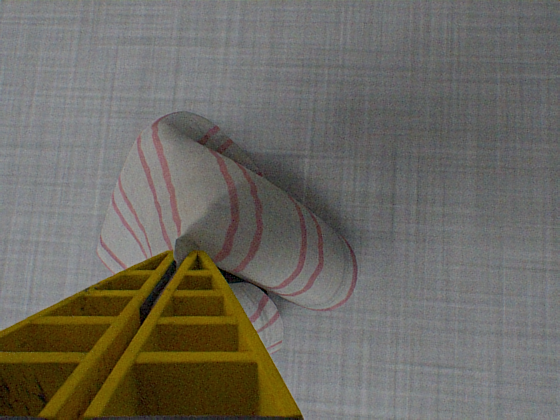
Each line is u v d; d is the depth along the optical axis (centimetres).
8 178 25.9
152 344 9.0
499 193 23.3
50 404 6.6
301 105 24.9
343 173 24.2
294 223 18.1
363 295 23.3
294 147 24.6
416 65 24.6
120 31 26.5
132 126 25.6
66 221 25.2
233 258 15.2
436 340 22.6
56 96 26.3
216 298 10.9
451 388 22.3
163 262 13.3
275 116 24.9
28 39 26.9
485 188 23.4
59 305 10.2
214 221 14.8
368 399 22.6
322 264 18.4
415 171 23.9
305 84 25.0
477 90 24.1
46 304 24.7
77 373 7.4
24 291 24.9
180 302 10.9
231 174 18.2
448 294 22.9
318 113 24.7
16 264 25.2
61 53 26.6
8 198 25.7
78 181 25.5
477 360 22.4
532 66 24.0
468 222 23.3
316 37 25.3
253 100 25.2
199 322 9.4
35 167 25.8
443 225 23.4
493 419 21.9
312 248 18.2
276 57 25.4
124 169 22.2
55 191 25.5
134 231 21.2
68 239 25.1
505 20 24.5
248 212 16.3
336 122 24.6
